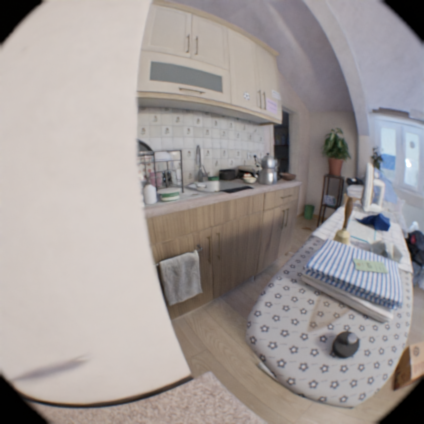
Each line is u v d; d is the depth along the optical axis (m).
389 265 0.206
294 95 2.164
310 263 0.282
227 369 0.681
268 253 1.477
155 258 0.800
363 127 1.581
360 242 0.401
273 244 1.492
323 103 2.098
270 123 1.681
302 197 2.986
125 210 0.060
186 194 0.979
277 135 3.211
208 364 0.721
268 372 0.609
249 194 1.077
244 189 1.074
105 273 0.059
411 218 1.238
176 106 1.144
